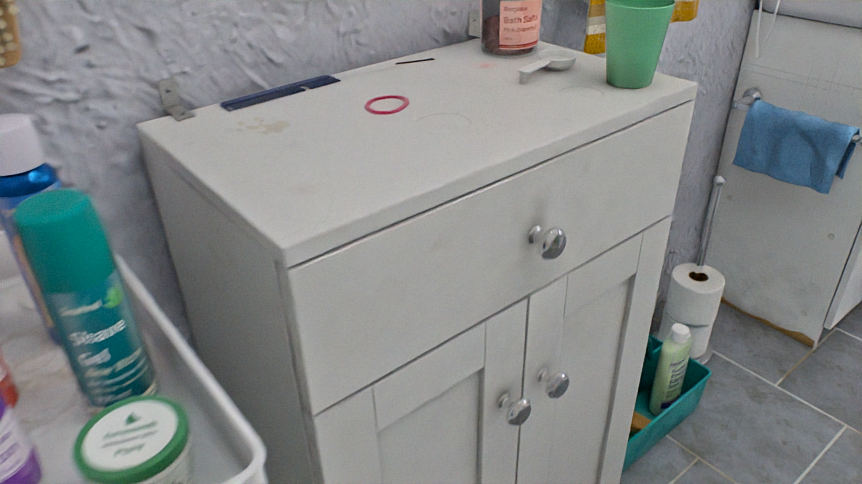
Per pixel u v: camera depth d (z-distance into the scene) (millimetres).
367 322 542
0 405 392
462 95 714
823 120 1305
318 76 794
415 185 535
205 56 697
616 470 1061
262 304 540
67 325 426
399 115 667
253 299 555
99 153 668
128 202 707
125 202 705
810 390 1451
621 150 686
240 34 712
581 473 992
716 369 1512
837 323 1643
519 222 622
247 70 734
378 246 515
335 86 747
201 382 446
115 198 696
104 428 408
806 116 1322
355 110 682
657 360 1438
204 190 554
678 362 1310
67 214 395
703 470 1277
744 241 1611
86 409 489
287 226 483
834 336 1602
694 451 1316
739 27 1401
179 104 698
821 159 1317
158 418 414
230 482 371
